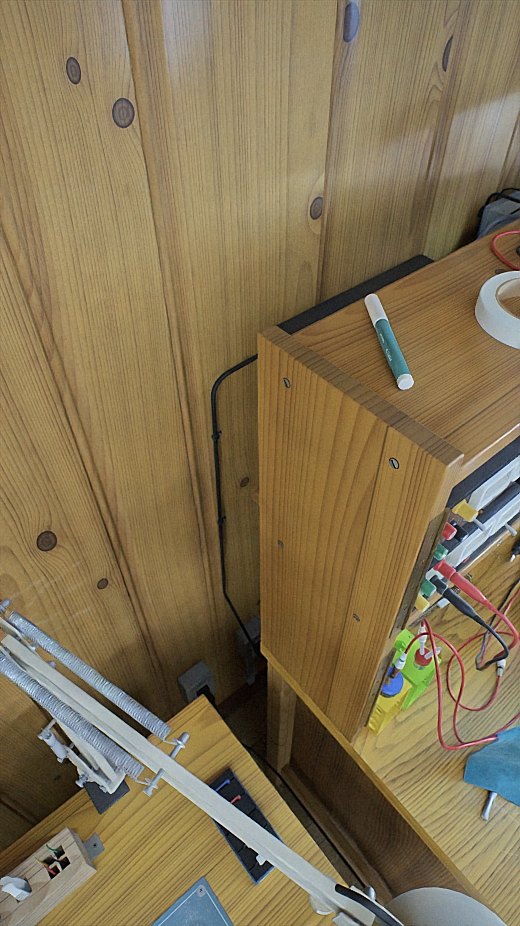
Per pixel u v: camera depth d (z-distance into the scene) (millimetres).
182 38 489
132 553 878
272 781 1459
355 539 526
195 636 1185
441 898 456
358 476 472
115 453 725
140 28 467
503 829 747
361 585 560
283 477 580
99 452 711
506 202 903
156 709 1271
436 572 581
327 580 615
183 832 766
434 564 536
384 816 1020
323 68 596
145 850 753
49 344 577
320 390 456
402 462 418
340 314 540
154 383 699
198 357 722
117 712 1154
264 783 805
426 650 780
